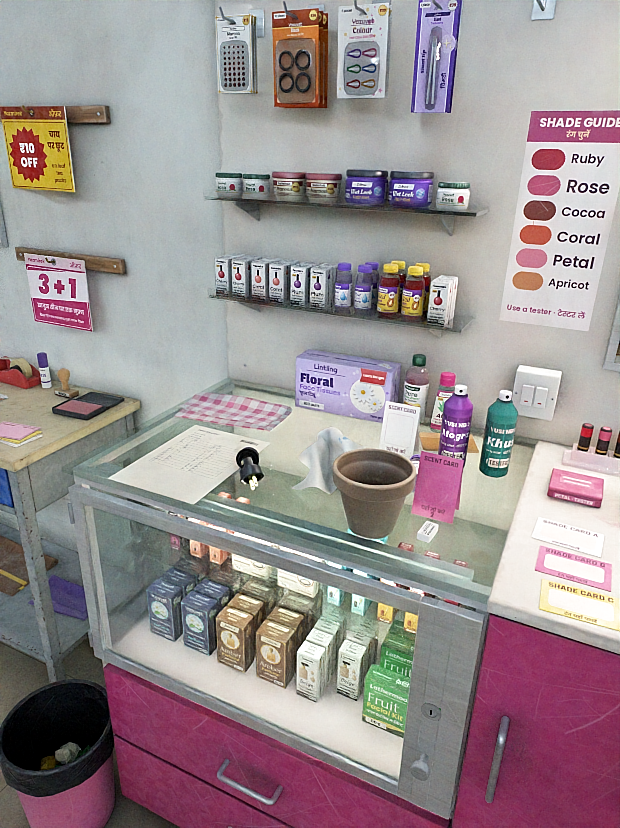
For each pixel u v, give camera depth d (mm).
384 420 1056
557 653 712
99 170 1391
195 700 1067
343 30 961
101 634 1132
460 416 976
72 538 1949
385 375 1152
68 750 1354
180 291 1412
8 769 1185
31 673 1745
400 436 1048
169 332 1470
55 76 1353
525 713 763
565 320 1042
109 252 1464
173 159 1296
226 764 1079
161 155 1306
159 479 966
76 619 1644
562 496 936
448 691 805
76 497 1012
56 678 1526
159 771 1207
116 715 1204
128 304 1496
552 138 956
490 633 743
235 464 1018
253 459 993
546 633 709
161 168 1317
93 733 1422
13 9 1340
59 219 1496
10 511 1349
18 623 1626
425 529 836
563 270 1016
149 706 1140
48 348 1680
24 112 1358
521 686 751
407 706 849
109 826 1358
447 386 1114
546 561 793
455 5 882
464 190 968
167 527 937
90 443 1472
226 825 1168
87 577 1080
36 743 1373
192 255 1362
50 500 1390
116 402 1546
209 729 1080
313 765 989
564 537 844
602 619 695
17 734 1316
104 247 1465
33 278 1531
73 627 1617
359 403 1196
